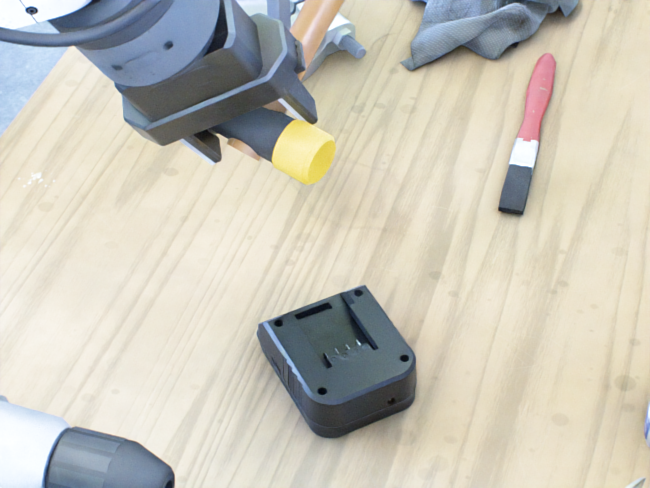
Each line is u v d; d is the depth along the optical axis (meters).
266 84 0.866
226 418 0.980
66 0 0.731
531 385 0.997
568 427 0.970
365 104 1.226
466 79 1.249
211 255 1.096
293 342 0.976
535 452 0.955
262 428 0.974
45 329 1.043
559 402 0.986
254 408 0.986
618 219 1.117
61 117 1.220
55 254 1.099
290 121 0.928
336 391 0.944
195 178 1.160
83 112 1.225
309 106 0.930
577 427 0.970
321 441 0.965
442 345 1.025
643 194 1.138
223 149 1.186
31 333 1.040
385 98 1.232
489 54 1.265
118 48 0.791
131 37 0.785
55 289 1.072
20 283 1.077
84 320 1.049
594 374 1.003
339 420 0.951
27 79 2.653
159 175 1.164
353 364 0.961
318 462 0.952
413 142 1.189
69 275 1.083
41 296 1.067
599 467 0.945
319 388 0.947
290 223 1.120
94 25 0.771
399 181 1.154
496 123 1.205
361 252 1.095
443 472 0.944
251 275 1.079
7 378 1.010
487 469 0.946
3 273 1.085
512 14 1.264
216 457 0.956
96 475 0.673
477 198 1.138
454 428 0.971
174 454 0.959
